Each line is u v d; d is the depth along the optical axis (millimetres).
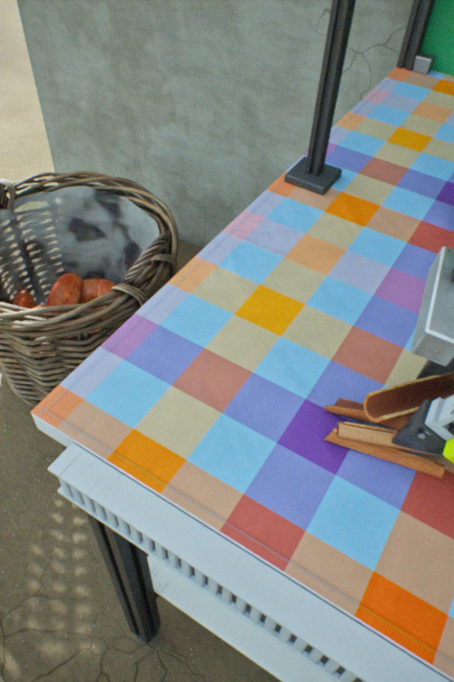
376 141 821
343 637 369
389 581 392
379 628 371
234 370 515
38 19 1601
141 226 1400
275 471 446
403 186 741
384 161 783
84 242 1516
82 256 1549
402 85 959
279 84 1339
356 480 444
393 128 851
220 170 1608
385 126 854
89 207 1440
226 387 502
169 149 1660
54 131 1881
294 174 728
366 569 397
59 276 1570
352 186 736
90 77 1640
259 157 1507
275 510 424
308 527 416
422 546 410
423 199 722
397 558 403
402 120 870
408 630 370
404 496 436
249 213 685
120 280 1589
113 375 506
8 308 1071
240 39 1317
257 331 550
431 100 923
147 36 1447
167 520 418
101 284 1466
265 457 455
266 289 592
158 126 1625
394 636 368
